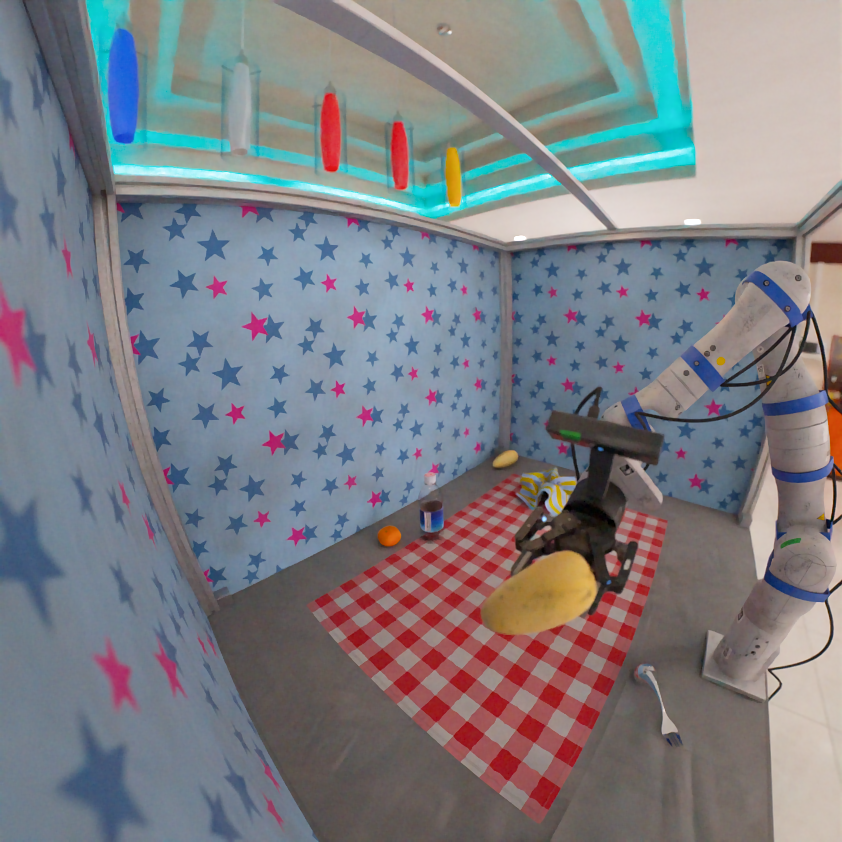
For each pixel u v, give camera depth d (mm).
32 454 110
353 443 928
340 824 276
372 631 633
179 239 496
